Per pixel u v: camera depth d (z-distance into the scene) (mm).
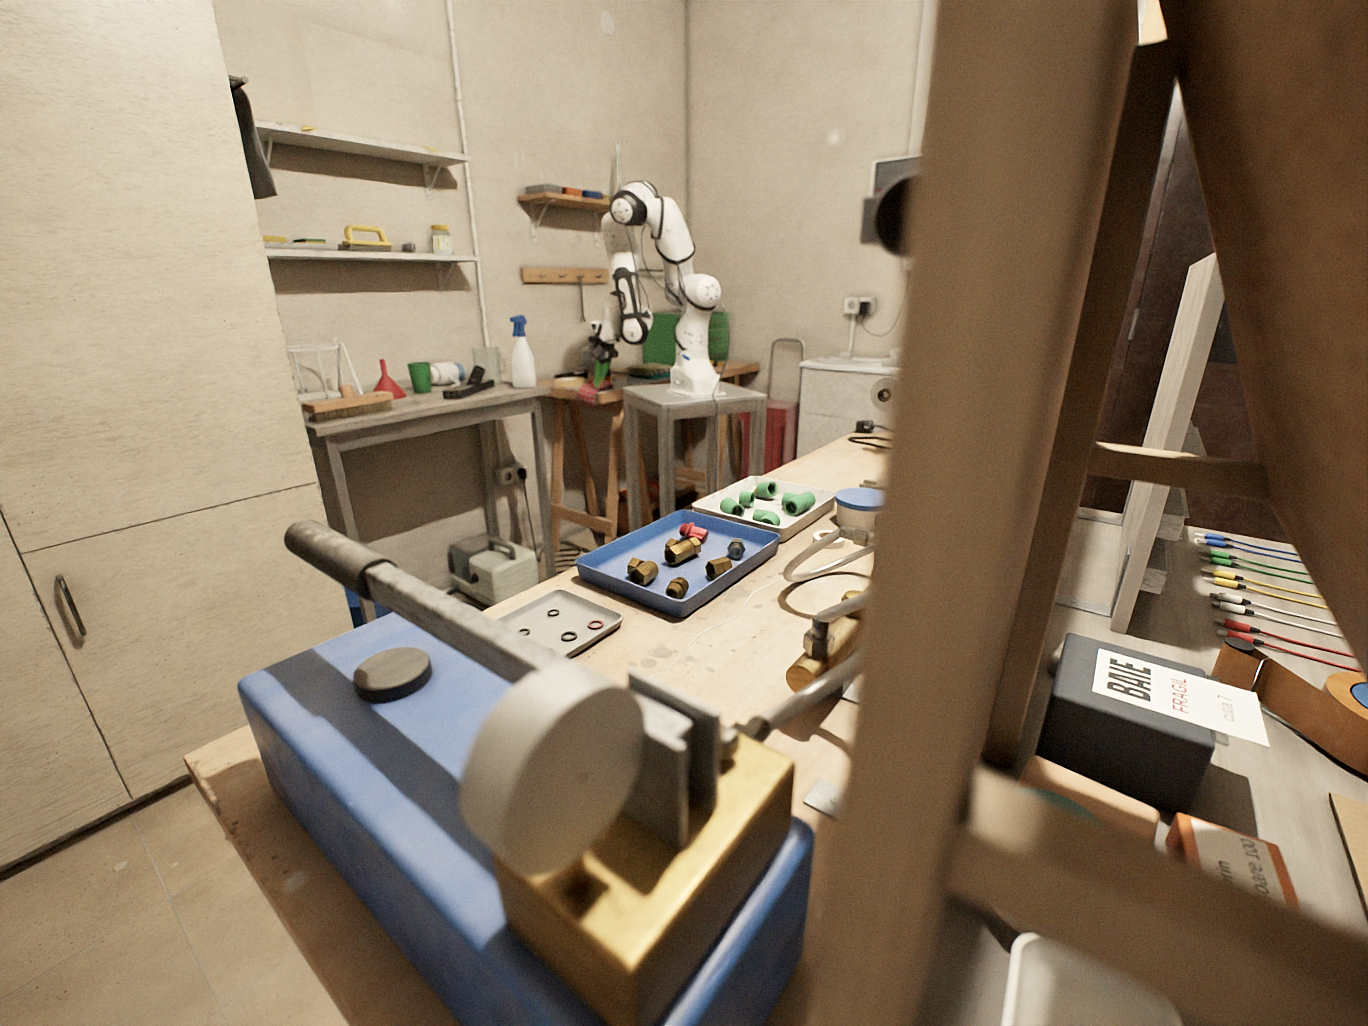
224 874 1233
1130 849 112
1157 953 102
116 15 1054
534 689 190
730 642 656
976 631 103
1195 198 1946
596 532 3008
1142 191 344
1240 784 479
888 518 107
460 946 259
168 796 1428
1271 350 249
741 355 3214
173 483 1284
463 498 2423
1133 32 518
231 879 1222
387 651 434
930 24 82
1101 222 361
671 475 1939
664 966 212
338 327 1904
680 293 1924
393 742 362
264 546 1459
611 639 664
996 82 79
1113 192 353
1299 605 750
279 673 428
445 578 2434
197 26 1149
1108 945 107
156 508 1269
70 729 1222
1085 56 72
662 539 921
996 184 82
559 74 2352
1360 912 374
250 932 1117
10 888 1189
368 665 417
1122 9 71
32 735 1174
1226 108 226
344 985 328
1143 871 108
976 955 359
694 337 1964
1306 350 188
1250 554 898
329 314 1874
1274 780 481
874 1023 148
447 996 304
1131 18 81
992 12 77
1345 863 407
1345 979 89
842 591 763
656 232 1828
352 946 349
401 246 2008
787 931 299
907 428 100
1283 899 101
